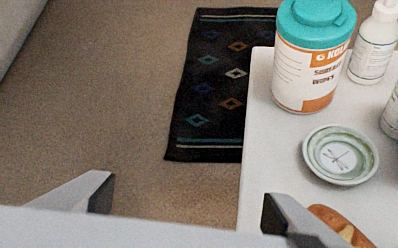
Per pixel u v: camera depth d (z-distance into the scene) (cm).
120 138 162.5
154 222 5.6
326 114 63.3
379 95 64.9
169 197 145.3
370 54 61.4
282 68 58.3
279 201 14.3
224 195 144.4
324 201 54.6
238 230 53.0
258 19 200.3
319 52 53.2
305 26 52.7
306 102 60.8
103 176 14.6
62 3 218.9
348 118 62.6
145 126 165.4
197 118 165.3
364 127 61.4
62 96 178.4
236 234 5.5
